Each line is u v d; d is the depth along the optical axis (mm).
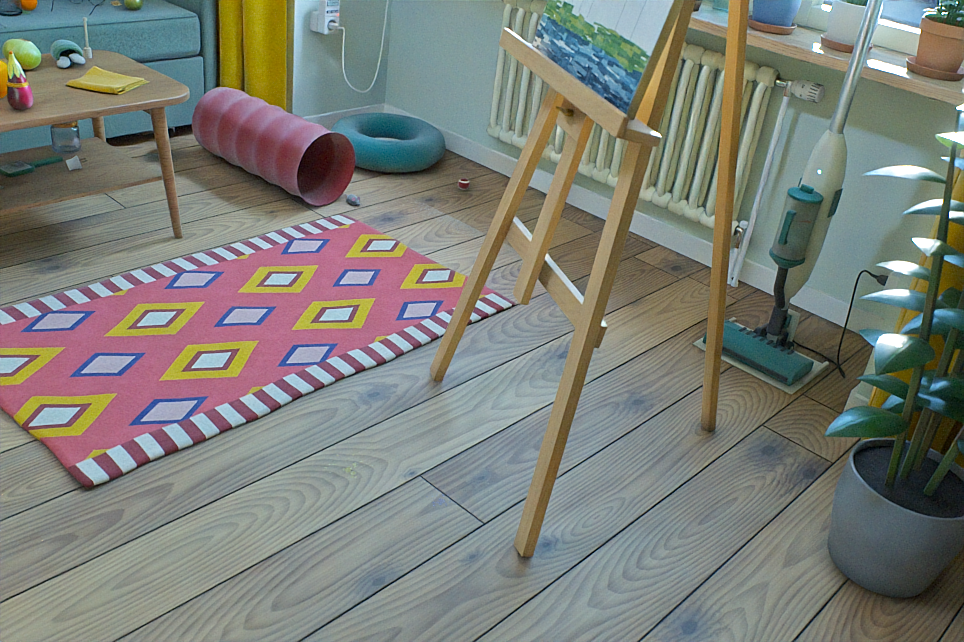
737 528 1810
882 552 1629
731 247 2813
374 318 2338
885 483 1650
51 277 2334
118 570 1529
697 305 2630
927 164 2350
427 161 3229
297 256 2584
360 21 3443
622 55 1430
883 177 2436
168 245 2563
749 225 2675
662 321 2521
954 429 1909
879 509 1608
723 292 1888
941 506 1620
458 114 3444
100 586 1495
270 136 2864
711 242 2856
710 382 2015
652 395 2192
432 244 2771
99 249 2495
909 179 2391
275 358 2126
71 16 2896
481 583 1604
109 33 2916
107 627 1427
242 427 1901
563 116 1621
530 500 1652
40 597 1460
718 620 1593
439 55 3424
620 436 2032
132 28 2966
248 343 2167
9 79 2115
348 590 1553
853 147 2468
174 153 3159
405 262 2624
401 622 1507
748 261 2771
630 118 1404
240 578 1547
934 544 1592
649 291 2671
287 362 2117
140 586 1506
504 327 2390
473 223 2943
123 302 2258
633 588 1636
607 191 3074
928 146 2335
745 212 2746
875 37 2361
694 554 1731
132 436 1819
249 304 2323
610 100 1443
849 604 1663
